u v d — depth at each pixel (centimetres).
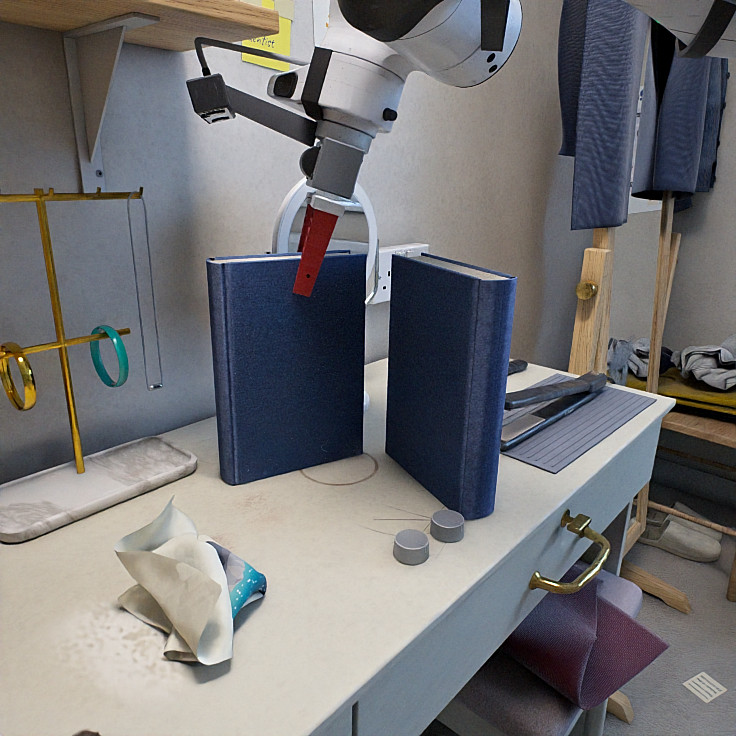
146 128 66.0
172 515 49.3
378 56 52.8
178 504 59.2
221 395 59.9
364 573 49.8
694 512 188.1
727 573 169.7
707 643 144.4
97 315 66.6
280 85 58.2
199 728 35.9
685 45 42.9
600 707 100.5
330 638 42.9
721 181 184.9
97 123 59.1
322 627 43.9
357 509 59.0
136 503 59.2
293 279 59.3
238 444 61.5
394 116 54.9
